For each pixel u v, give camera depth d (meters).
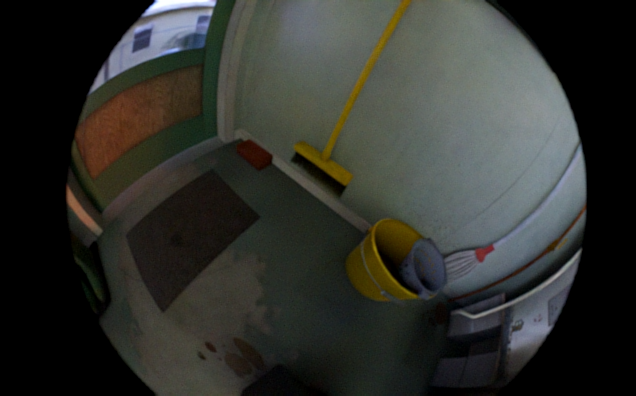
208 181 0.609
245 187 0.683
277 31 0.383
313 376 0.292
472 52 0.159
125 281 0.165
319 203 0.792
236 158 0.769
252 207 0.637
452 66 0.231
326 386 0.268
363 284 0.514
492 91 0.191
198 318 0.289
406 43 0.260
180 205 0.481
